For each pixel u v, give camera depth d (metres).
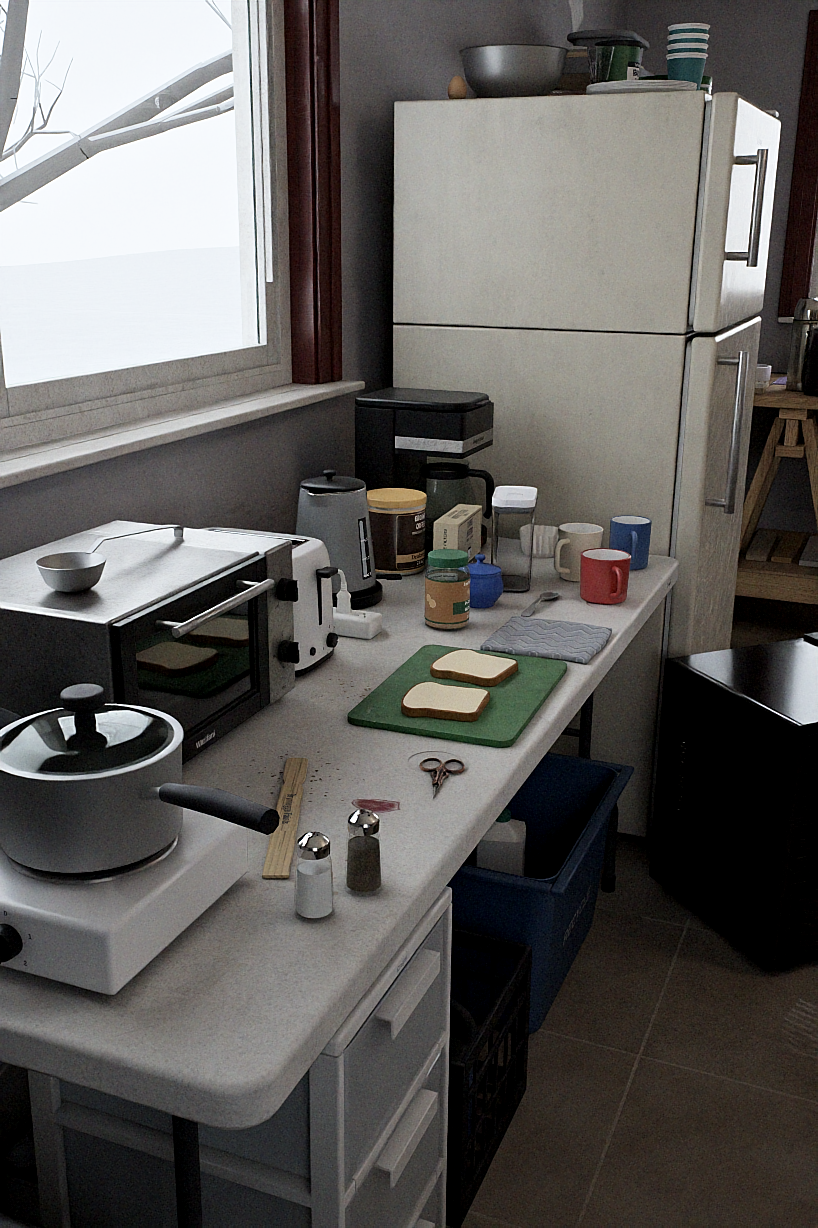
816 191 4.626
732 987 2.384
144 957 1.121
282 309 2.615
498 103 2.550
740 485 3.166
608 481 2.681
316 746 1.634
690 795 2.561
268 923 1.220
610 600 2.252
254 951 1.173
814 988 2.385
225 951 1.173
